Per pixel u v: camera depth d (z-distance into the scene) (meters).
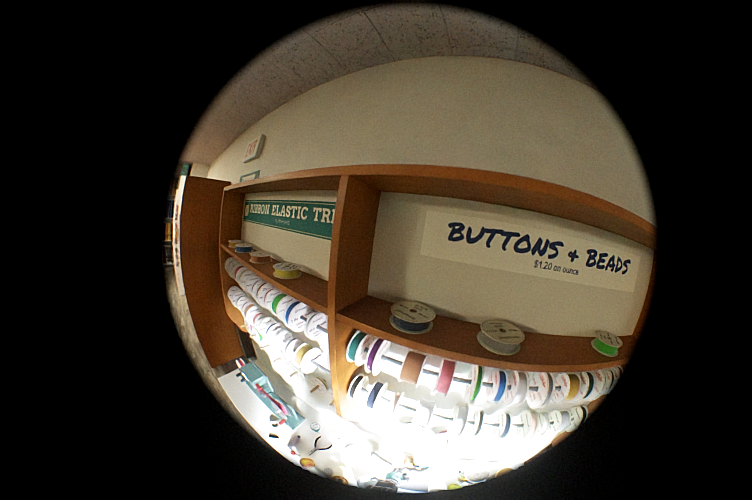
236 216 0.634
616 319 0.229
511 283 0.330
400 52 0.522
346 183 0.287
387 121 0.623
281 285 0.373
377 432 0.483
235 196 0.604
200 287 0.953
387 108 0.620
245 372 0.462
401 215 0.396
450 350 0.253
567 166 0.429
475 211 0.346
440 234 0.371
